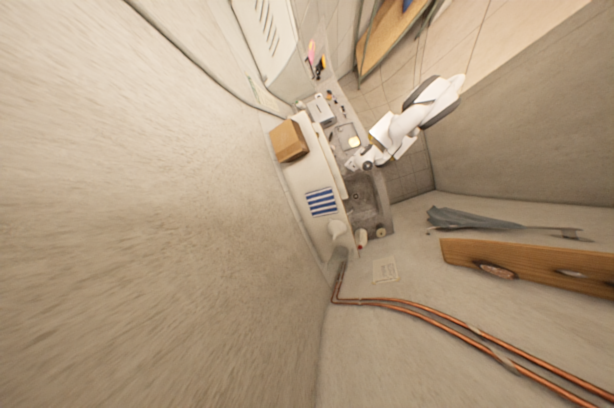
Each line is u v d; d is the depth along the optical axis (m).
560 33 0.804
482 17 1.193
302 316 0.456
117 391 0.187
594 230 0.719
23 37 0.220
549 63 0.817
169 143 0.251
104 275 0.181
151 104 0.261
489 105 0.943
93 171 0.196
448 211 0.929
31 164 0.183
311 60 0.928
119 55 0.268
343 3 1.056
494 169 0.985
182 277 0.213
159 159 0.233
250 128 0.538
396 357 0.426
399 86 1.374
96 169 0.198
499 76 0.914
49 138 0.193
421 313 0.484
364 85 1.497
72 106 0.212
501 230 0.753
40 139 0.191
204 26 0.476
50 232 0.174
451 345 0.431
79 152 0.198
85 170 0.194
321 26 0.884
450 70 1.257
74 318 0.173
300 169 0.686
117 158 0.209
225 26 0.587
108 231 0.187
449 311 0.481
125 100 0.243
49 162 0.187
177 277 0.209
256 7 0.648
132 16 0.316
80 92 0.221
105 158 0.204
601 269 0.494
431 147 1.380
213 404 0.240
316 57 0.933
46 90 0.208
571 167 0.829
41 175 0.182
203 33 0.457
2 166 0.177
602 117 0.763
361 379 0.419
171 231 0.214
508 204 0.946
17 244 0.168
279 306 0.378
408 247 0.872
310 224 0.764
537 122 0.846
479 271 0.578
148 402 0.199
